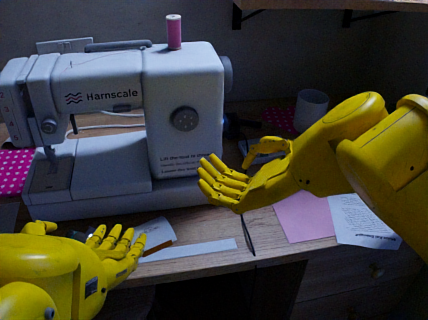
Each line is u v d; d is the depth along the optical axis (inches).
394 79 37.82
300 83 43.56
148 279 23.75
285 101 43.20
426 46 32.23
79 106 23.18
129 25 35.62
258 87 42.78
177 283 55.67
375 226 27.17
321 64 42.56
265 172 19.00
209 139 26.20
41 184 25.64
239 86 42.21
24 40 34.18
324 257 28.55
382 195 11.48
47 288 8.35
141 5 34.70
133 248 17.16
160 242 25.39
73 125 27.49
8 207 28.17
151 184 26.59
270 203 17.87
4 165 32.54
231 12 36.88
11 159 33.30
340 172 15.49
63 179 26.15
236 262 24.63
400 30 35.65
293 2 24.52
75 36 35.11
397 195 11.23
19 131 23.29
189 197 27.91
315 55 41.69
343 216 28.04
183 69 22.87
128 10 34.73
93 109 23.61
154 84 22.86
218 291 54.64
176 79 22.96
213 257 24.94
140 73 22.89
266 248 25.62
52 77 21.94
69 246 9.53
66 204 25.99
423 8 26.51
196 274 24.41
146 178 26.49
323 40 40.73
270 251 25.41
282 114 40.58
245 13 37.22
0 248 8.07
